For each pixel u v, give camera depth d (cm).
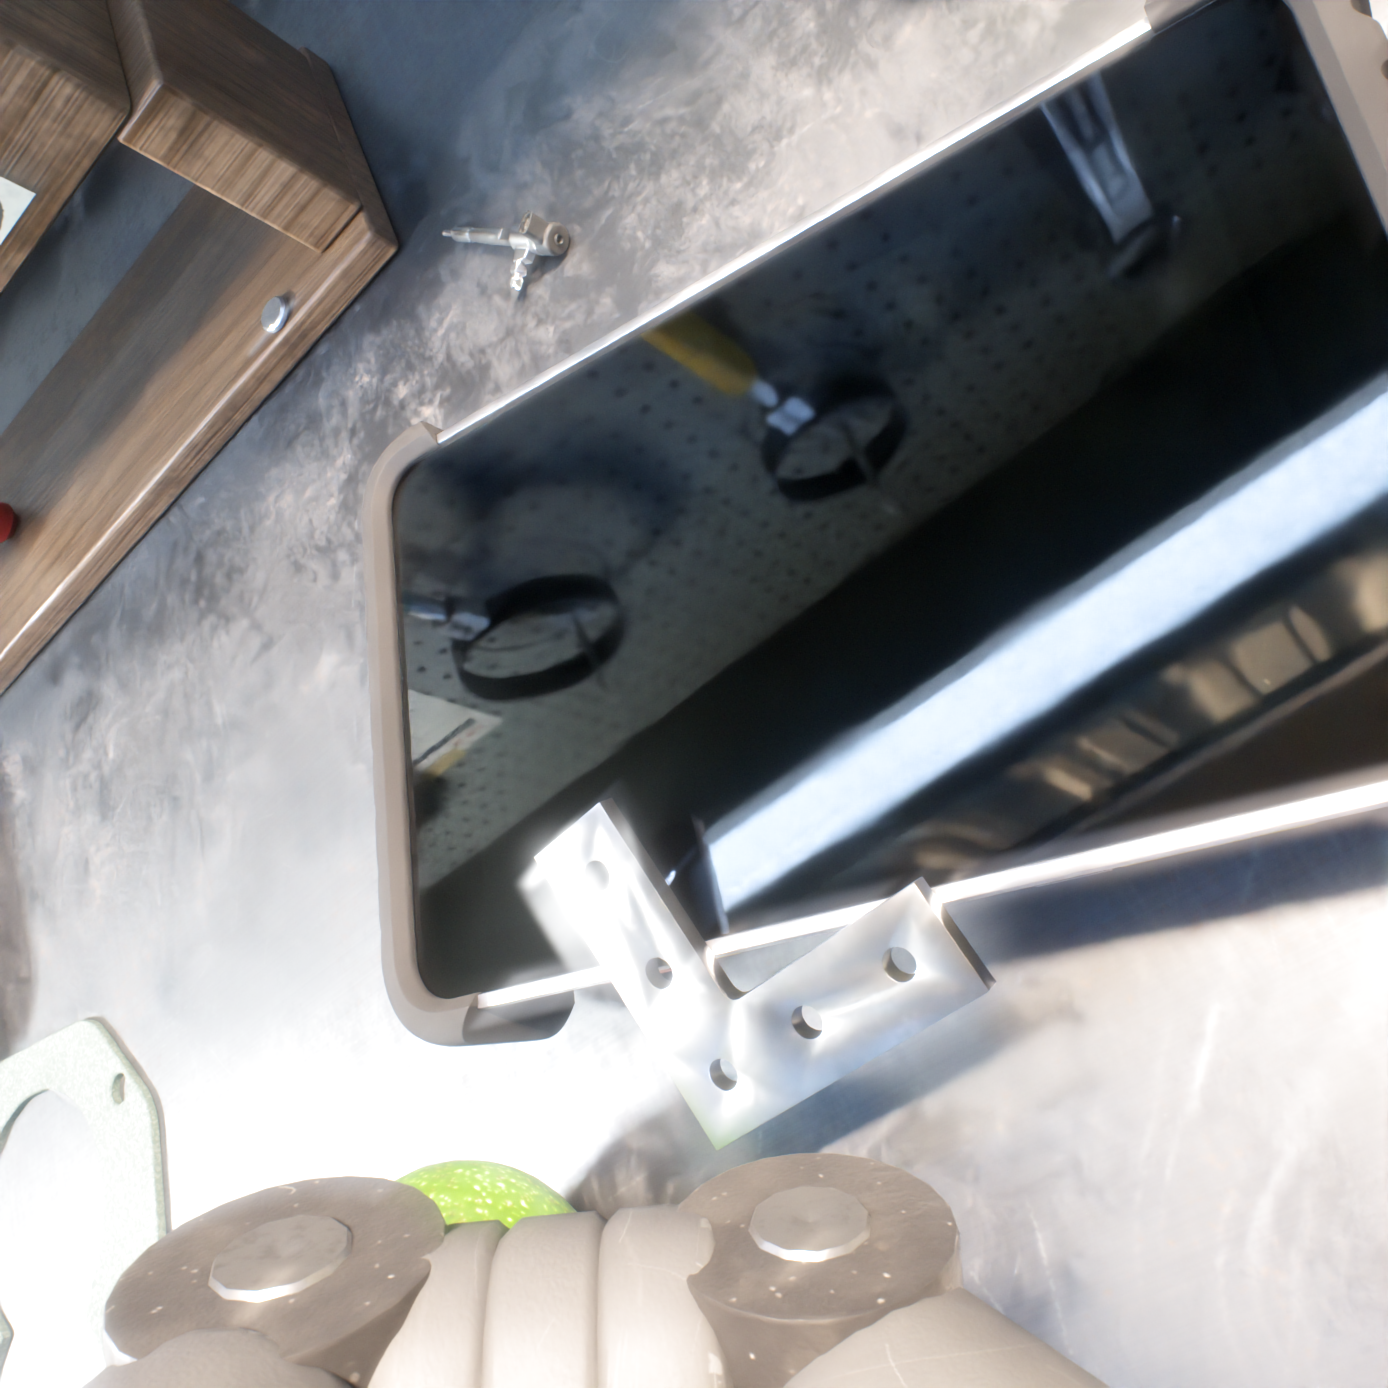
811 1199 8.3
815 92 27.5
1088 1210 19.5
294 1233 8.2
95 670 41.9
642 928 20.3
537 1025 24.6
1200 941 19.3
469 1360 7.3
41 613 42.9
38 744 43.4
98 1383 6.9
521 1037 24.3
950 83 25.3
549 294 31.6
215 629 37.9
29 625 43.2
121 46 31.8
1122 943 20.0
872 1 27.0
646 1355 7.2
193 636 38.6
